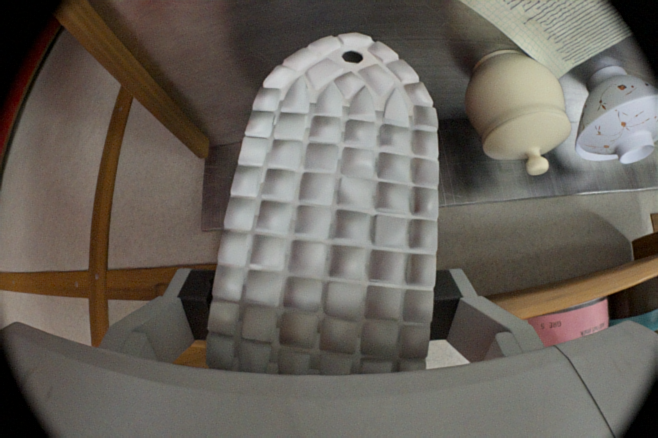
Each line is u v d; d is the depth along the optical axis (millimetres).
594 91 190
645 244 227
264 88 101
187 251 312
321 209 91
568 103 254
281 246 88
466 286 93
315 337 84
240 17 162
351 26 182
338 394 51
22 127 434
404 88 105
